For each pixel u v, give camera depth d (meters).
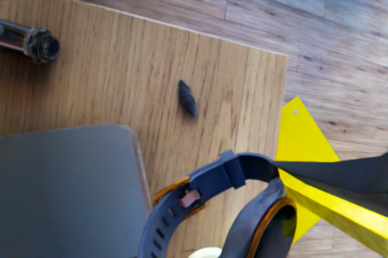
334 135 1.385
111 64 0.266
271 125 0.332
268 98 0.329
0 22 0.219
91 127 0.223
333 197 0.781
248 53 0.317
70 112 0.255
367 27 1.435
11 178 0.206
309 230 1.353
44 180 0.213
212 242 0.311
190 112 0.290
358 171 0.114
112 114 0.268
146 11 1.041
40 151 0.212
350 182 0.114
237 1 1.171
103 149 0.227
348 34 1.392
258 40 1.213
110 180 0.230
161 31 0.282
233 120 0.314
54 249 0.218
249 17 1.194
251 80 0.320
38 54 0.227
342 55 1.383
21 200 0.208
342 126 1.401
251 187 0.326
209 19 1.130
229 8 1.159
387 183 0.092
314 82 1.329
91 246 0.227
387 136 1.518
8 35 0.219
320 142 1.342
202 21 1.120
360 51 1.425
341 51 1.380
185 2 1.092
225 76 0.308
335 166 0.122
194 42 0.294
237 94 0.314
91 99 0.261
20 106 0.241
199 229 0.305
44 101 0.248
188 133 0.296
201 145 0.302
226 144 0.312
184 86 0.285
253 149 0.325
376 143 1.490
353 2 1.396
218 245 0.313
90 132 0.223
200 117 0.300
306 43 1.304
